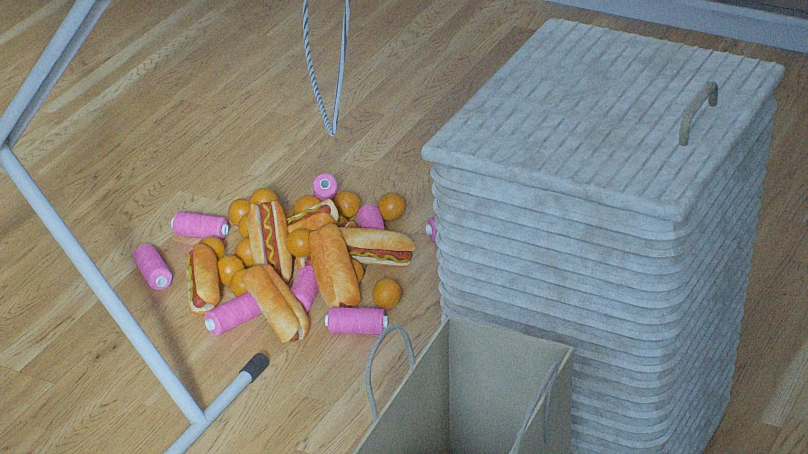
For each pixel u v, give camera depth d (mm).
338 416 2689
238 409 2709
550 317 2268
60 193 3244
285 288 2864
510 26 3769
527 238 2209
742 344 2818
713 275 2314
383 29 3770
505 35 3734
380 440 2072
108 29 3798
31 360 2824
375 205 3187
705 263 2248
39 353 2839
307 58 2346
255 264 2975
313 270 2915
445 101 3502
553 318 2266
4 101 3541
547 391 2076
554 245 2194
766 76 2343
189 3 3896
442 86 3553
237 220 3106
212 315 2847
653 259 2141
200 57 3681
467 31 3754
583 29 2473
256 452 2623
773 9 3606
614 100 2296
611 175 2142
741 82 2329
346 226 3056
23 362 2820
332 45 3713
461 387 2269
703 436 2562
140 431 2670
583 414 2327
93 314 2925
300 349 2832
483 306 2309
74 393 2750
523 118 2261
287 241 2956
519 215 2200
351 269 2895
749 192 2381
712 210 2205
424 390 2186
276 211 2989
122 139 3404
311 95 3534
